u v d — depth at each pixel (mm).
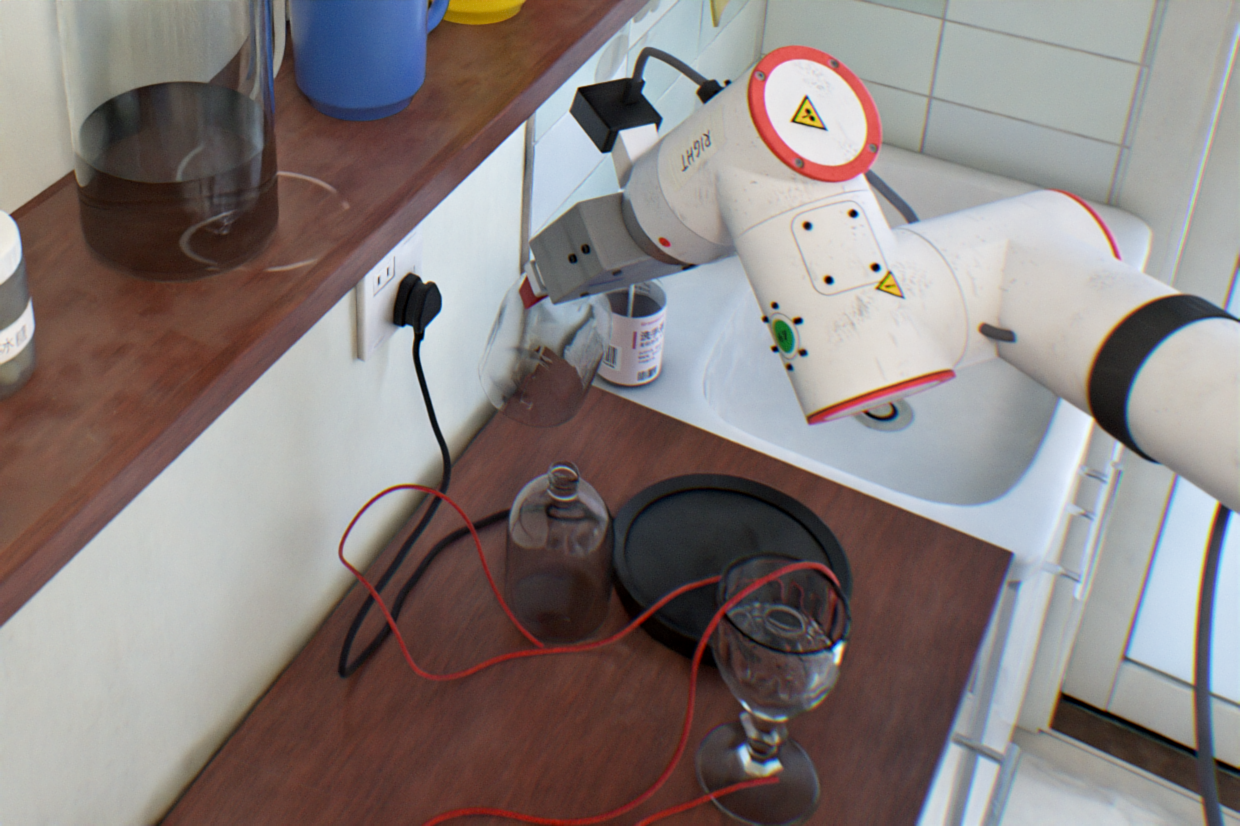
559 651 1153
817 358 796
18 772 923
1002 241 821
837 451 1558
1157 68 1613
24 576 588
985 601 1178
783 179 821
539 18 962
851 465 1540
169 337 700
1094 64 1653
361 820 1038
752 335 1612
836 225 808
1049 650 1965
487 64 912
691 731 1088
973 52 1726
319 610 1223
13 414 658
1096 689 2039
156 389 669
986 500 1481
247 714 1160
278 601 1159
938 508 1303
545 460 1330
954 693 1107
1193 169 1642
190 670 1071
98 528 623
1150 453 732
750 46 1841
